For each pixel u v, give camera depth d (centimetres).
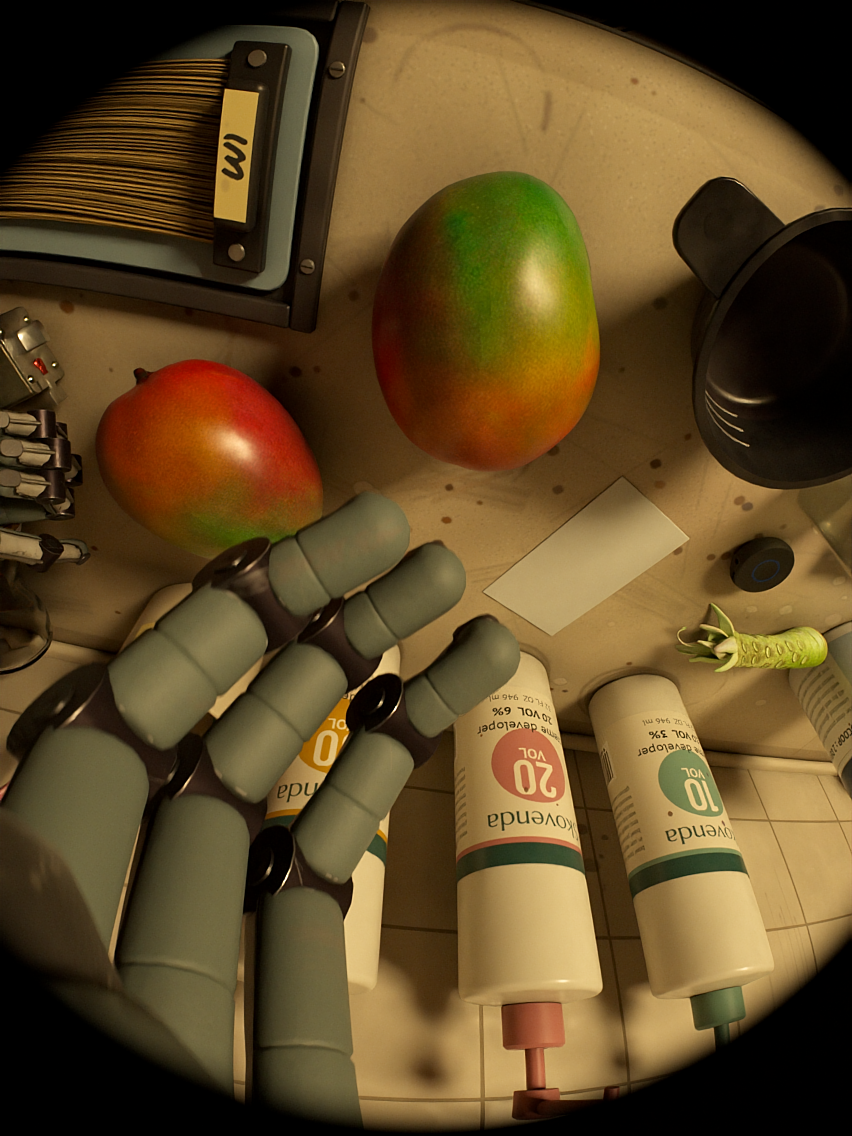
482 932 25.6
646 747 36.9
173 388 21.3
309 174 19.9
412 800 40.5
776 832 45.3
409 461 30.0
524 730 34.4
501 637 9.1
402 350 18.9
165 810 6.6
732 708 45.5
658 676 41.8
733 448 23.2
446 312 17.3
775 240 16.4
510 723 34.8
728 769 50.3
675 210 21.1
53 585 37.6
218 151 17.8
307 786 28.1
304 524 25.9
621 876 39.1
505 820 29.6
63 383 27.1
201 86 17.3
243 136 17.5
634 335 24.9
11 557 24.8
